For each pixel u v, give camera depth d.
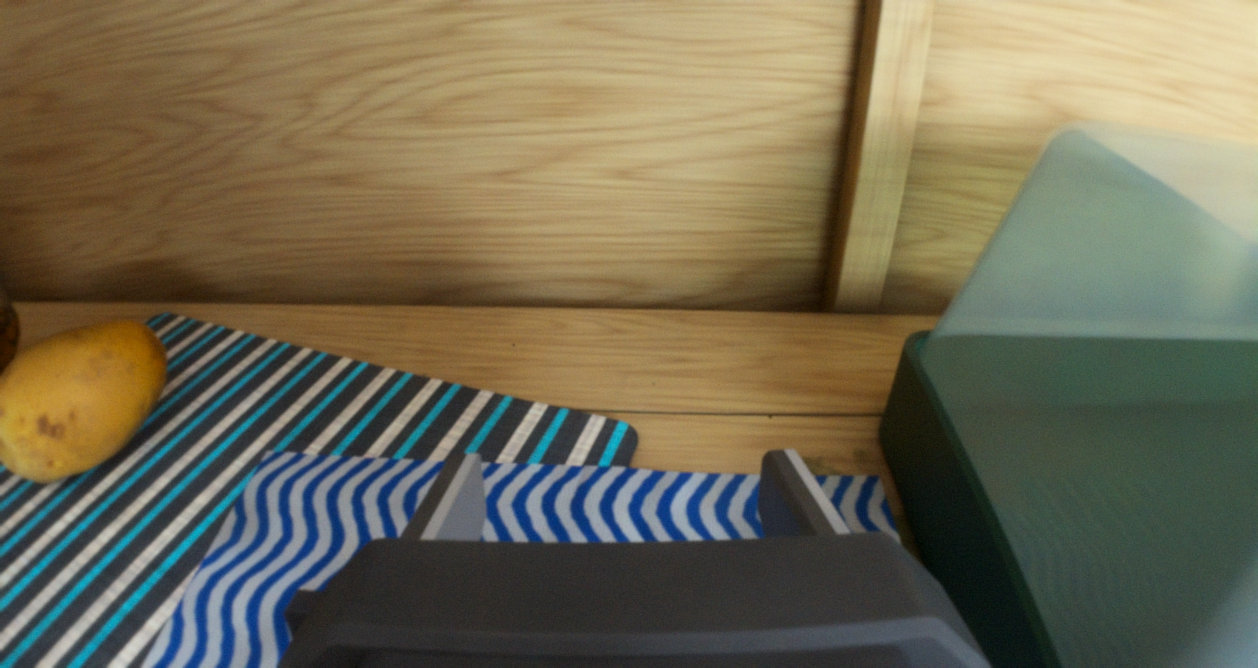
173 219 0.484
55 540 0.275
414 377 0.393
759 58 0.390
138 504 0.300
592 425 0.354
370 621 0.086
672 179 0.442
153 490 0.309
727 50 0.389
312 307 0.473
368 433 0.350
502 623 0.087
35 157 0.455
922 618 0.084
